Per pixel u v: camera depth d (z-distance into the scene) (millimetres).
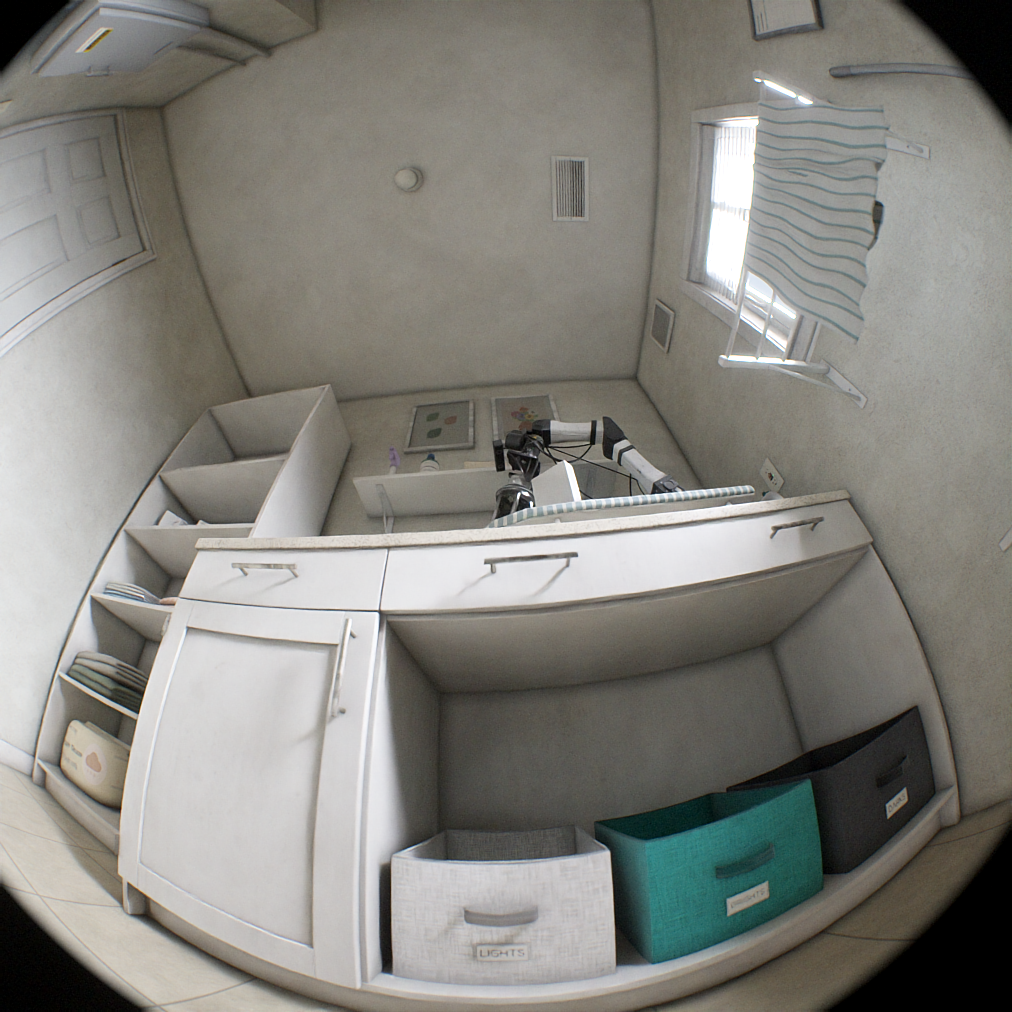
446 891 307
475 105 1123
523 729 879
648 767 752
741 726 771
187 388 1545
